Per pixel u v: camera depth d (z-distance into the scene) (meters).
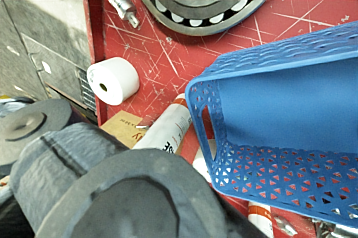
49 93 2.145
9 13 1.456
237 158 0.267
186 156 0.404
